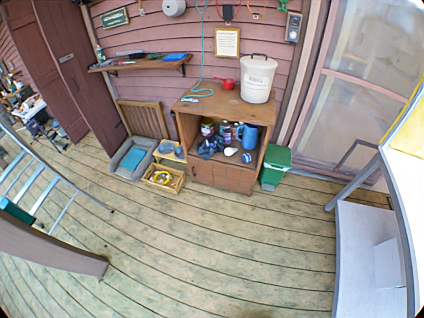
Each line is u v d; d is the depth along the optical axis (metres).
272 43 0.837
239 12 0.754
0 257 0.780
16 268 0.774
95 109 1.390
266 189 1.380
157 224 1.237
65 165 1.693
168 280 0.948
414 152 0.582
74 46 0.960
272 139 1.362
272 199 1.351
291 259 1.002
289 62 0.885
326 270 0.900
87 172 1.611
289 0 0.616
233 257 1.054
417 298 0.188
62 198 1.371
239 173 1.145
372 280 0.611
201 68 1.110
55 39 0.773
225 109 0.873
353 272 0.684
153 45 1.056
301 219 1.203
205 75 1.137
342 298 0.597
